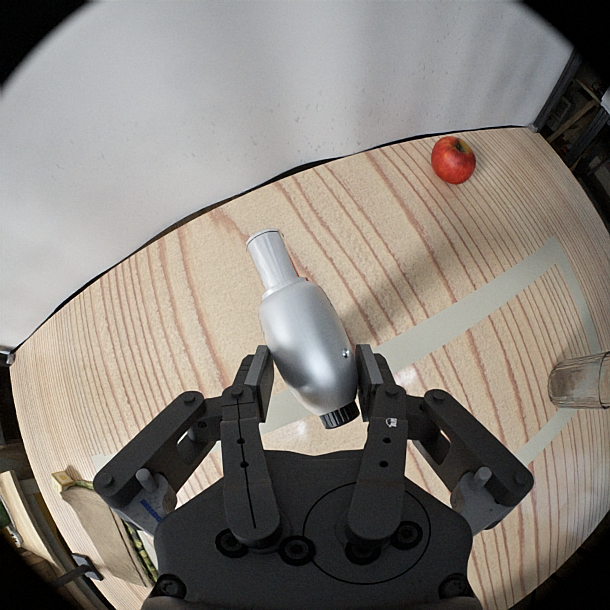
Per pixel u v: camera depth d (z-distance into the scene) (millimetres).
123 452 66
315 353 117
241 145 259
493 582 164
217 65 154
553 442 220
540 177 319
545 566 143
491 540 195
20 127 83
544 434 226
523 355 256
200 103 185
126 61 107
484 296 278
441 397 90
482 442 67
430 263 292
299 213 319
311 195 324
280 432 260
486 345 264
